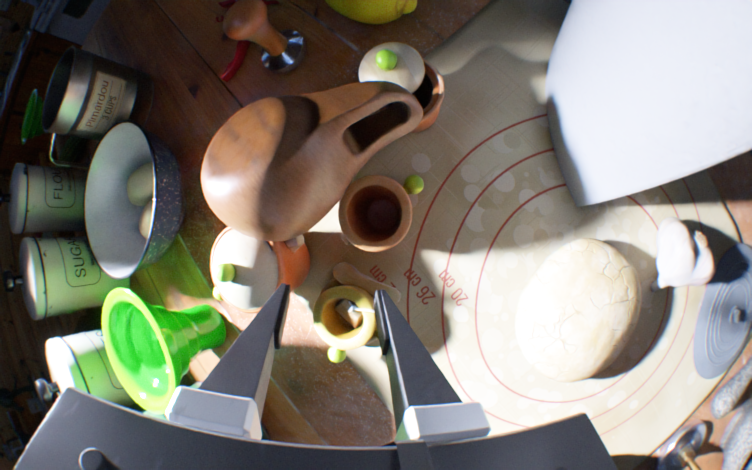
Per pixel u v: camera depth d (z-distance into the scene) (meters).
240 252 0.219
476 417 0.067
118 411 0.050
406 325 0.110
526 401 0.212
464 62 0.232
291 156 0.165
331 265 0.280
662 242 0.148
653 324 0.164
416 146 0.251
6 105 1.294
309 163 0.170
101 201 0.347
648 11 0.061
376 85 0.177
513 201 0.222
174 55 0.370
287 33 0.280
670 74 0.068
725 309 0.116
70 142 0.445
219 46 0.336
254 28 0.221
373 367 0.265
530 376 0.212
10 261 1.402
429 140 0.247
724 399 0.085
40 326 1.376
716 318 0.121
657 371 0.157
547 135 0.208
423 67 0.200
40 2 1.030
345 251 0.275
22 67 1.221
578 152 0.172
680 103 0.070
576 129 0.164
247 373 0.082
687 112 0.068
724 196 0.125
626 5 0.073
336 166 0.184
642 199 0.174
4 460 0.594
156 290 0.379
